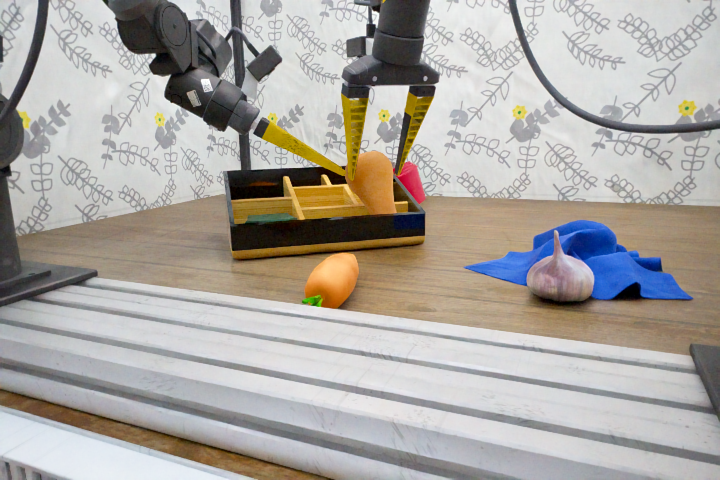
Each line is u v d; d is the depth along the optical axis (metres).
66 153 0.923
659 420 0.228
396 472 0.238
